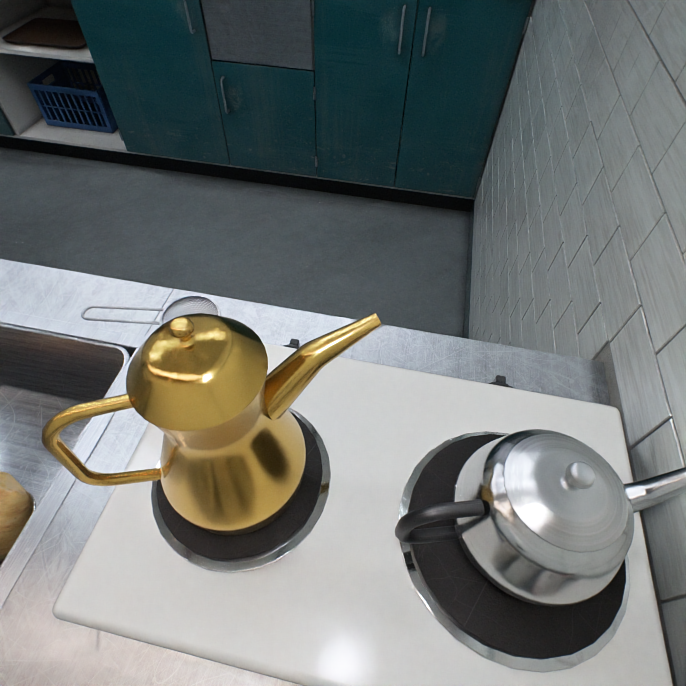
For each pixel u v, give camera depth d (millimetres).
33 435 728
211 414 250
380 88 1832
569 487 289
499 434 446
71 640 399
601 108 748
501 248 1340
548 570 282
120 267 1978
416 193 2238
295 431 372
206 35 1821
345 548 383
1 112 2318
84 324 620
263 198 2301
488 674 332
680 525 393
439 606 352
